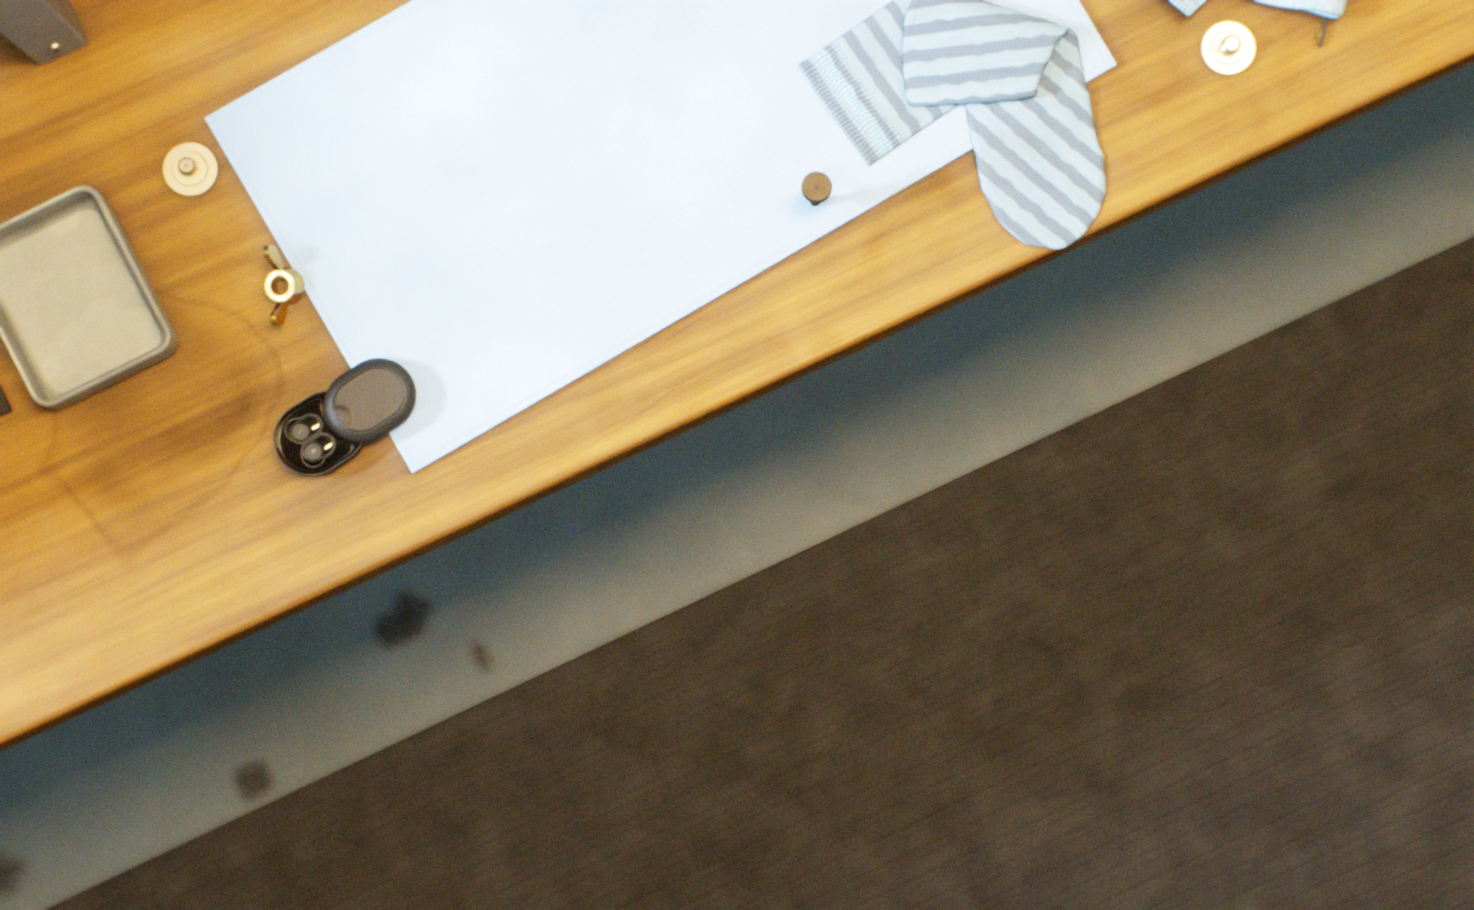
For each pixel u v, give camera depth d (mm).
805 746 2131
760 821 2126
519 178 1437
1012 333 2161
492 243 1434
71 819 2129
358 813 2125
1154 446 2150
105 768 2132
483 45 1442
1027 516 2146
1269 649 2138
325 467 1417
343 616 2142
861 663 2136
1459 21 1449
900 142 1438
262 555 1425
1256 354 2156
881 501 2150
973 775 2129
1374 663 2137
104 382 1413
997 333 2161
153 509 1427
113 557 1425
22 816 2129
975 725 2133
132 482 1428
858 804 2128
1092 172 1440
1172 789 2129
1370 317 2159
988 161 1438
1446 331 2157
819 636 2138
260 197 1436
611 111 1440
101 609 1423
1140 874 2124
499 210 1436
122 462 1429
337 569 1425
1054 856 2125
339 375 1433
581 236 1435
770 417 2155
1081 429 2151
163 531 1426
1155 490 2147
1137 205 1441
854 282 1438
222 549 1425
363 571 1426
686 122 1440
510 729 2131
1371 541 2145
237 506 1427
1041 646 2138
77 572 1424
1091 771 2130
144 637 1422
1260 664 2137
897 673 2135
